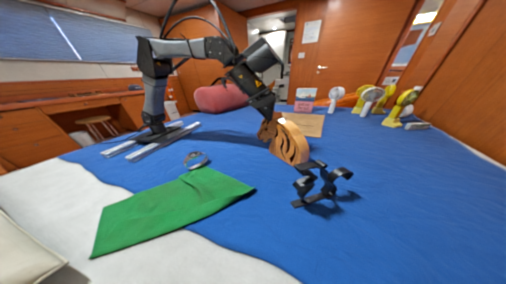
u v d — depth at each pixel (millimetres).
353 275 207
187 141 661
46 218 322
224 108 1081
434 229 260
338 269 214
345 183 375
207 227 281
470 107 629
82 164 515
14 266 178
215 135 713
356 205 313
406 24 1621
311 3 1877
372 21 1686
